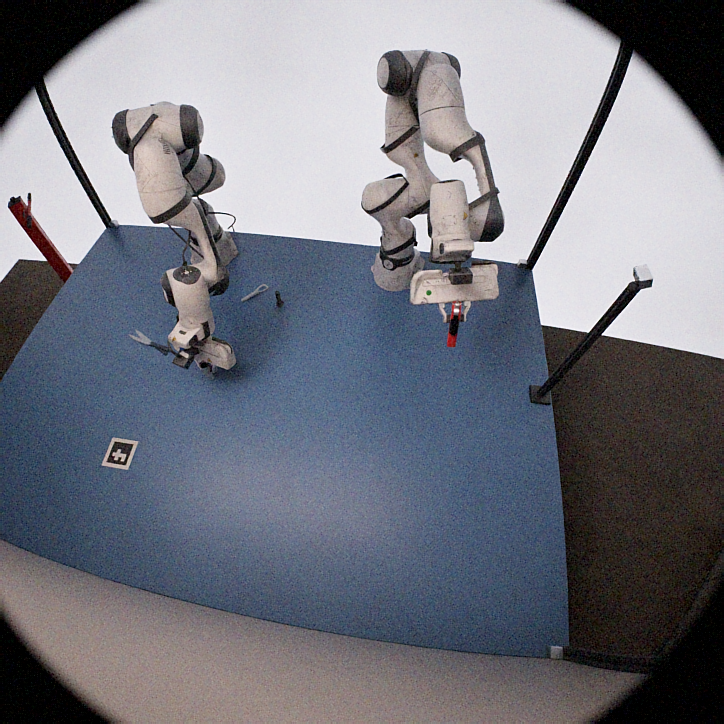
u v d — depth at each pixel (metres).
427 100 0.785
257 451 1.030
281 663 0.430
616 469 1.866
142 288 1.349
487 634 0.800
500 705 0.353
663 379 2.158
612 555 1.643
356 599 0.843
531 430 1.067
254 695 0.289
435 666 0.566
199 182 1.108
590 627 1.484
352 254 1.444
